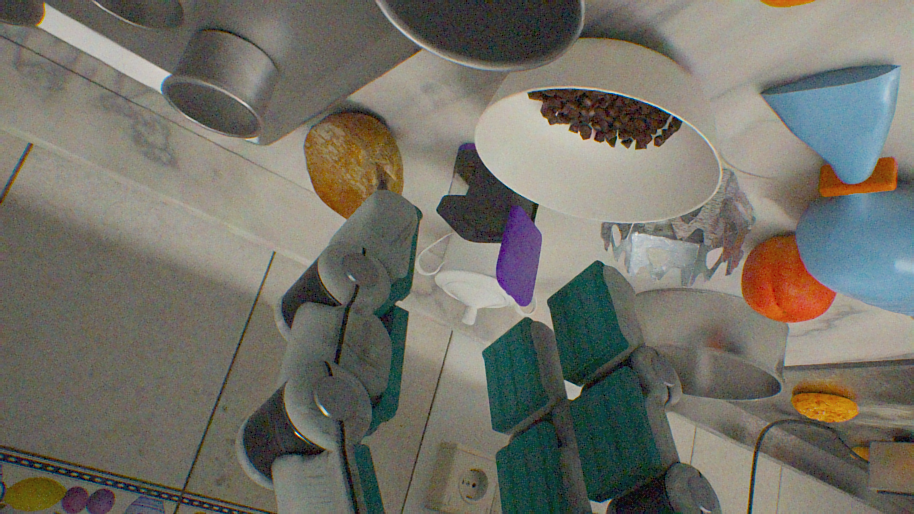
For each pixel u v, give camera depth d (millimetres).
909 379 967
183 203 768
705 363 1020
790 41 464
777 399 1191
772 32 461
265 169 827
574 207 589
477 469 944
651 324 869
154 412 754
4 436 675
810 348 947
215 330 801
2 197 701
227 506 784
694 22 468
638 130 553
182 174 771
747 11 450
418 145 698
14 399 684
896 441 1219
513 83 469
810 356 974
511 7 388
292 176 831
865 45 453
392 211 156
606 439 155
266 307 838
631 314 175
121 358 742
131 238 763
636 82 438
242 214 803
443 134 669
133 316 754
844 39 452
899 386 1000
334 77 612
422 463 932
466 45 380
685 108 446
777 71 492
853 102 476
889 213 529
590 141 585
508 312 1007
